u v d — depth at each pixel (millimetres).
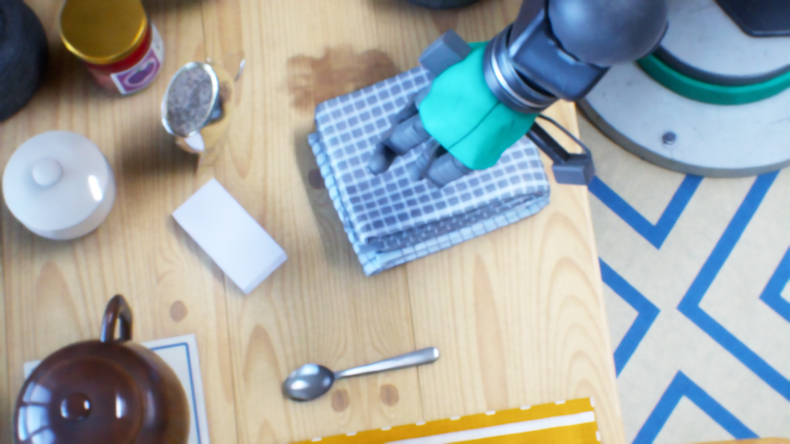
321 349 1324
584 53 933
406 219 1272
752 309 2082
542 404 1300
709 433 2040
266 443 1304
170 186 1369
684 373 2063
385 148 1087
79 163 1299
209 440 1306
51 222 1291
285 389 1316
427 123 1024
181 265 1349
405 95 1313
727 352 2068
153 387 1205
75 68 1404
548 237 1342
